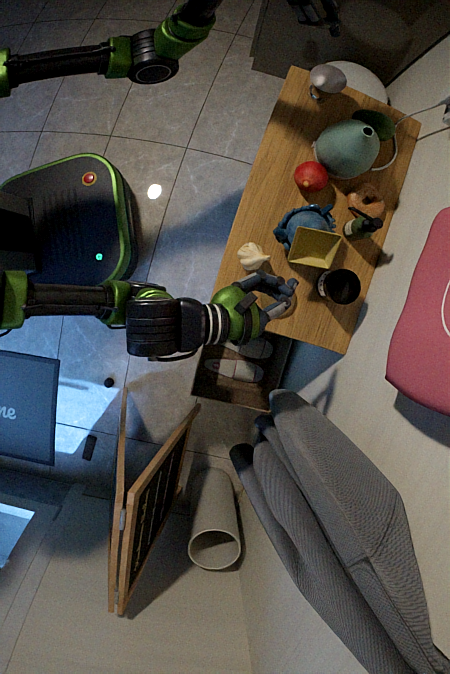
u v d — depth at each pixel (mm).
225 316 476
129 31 705
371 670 346
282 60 790
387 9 415
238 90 927
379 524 458
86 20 623
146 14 668
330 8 281
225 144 1036
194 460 1607
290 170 633
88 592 1074
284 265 732
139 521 948
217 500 1389
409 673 324
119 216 913
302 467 517
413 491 513
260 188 646
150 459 1573
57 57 300
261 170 626
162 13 679
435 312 405
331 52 685
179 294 1284
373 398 682
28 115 813
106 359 1349
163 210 1126
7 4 425
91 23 639
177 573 1298
